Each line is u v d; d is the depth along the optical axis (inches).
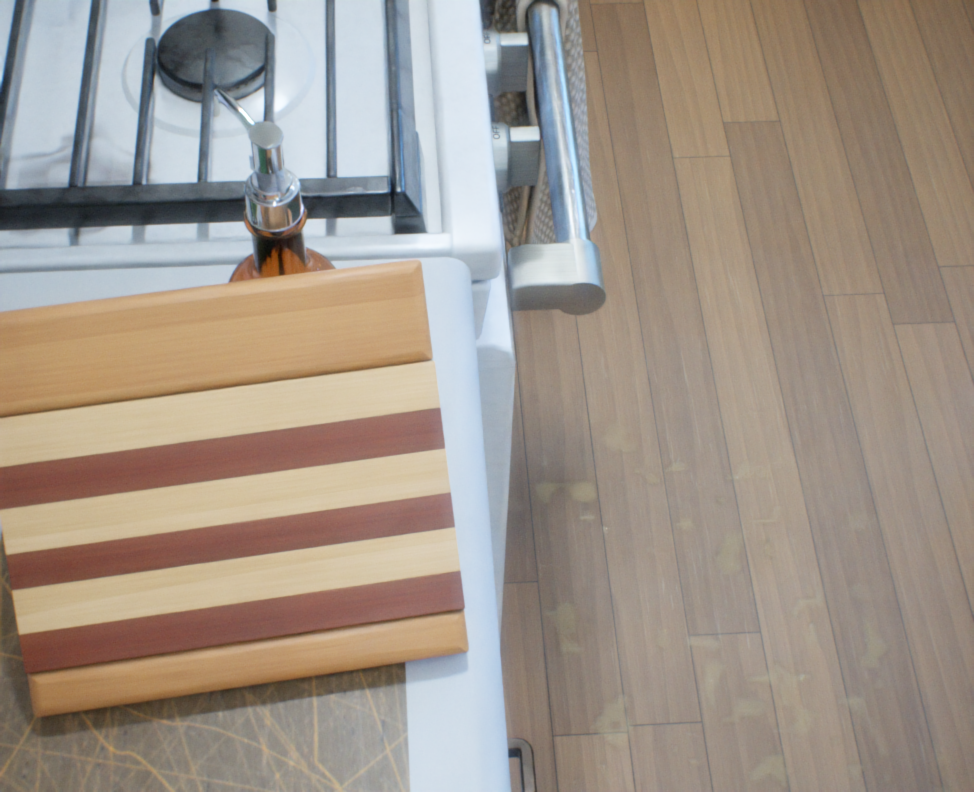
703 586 75.05
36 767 31.02
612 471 78.84
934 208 89.49
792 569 75.63
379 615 31.62
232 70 42.41
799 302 85.35
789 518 77.31
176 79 42.30
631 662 72.68
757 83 95.37
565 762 69.78
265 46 41.64
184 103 42.58
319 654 31.56
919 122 93.54
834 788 69.15
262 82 42.90
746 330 84.18
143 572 30.96
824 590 74.97
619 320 84.51
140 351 30.50
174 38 43.14
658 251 87.40
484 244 39.25
